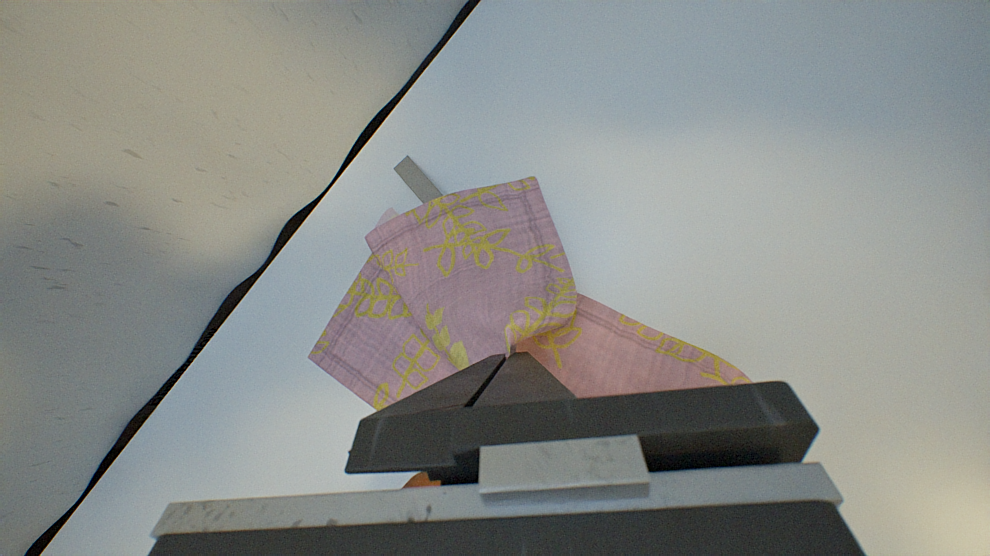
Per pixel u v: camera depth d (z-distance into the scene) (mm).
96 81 150
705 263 213
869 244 198
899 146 201
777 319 201
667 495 54
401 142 265
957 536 174
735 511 51
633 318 217
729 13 230
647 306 216
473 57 263
